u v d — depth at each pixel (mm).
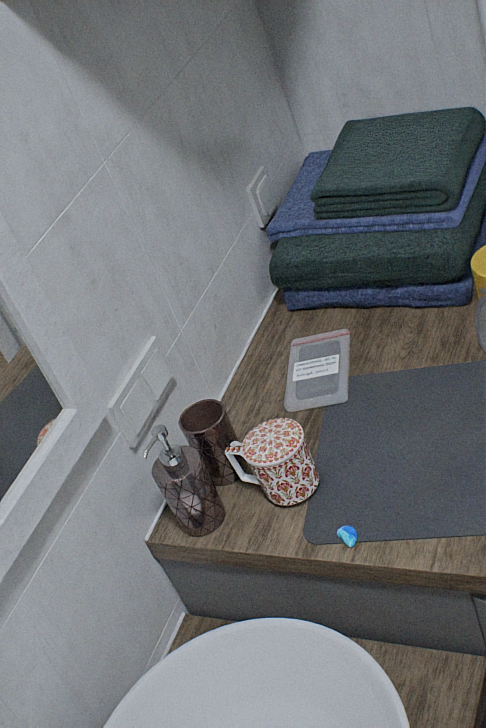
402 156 1636
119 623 1356
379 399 1477
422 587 1248
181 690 1277
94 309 1310
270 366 1632
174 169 1494
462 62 1681
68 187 1263
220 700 1283
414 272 1565
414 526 1267
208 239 1585
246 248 1703
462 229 1563
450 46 1670
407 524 1273
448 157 1582
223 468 1420
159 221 1455
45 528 1217
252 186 1706
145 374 1399
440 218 1566
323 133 1878
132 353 1389
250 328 1715
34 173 1203
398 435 1405
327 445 1437
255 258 1734
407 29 1677
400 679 1295
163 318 1463
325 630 1232
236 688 1284
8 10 1163
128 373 1378
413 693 1273
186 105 1527
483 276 1468
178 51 1507
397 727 1108
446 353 1512
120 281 1364
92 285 1307
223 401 1600
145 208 1422
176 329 1496
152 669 1273
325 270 1628
